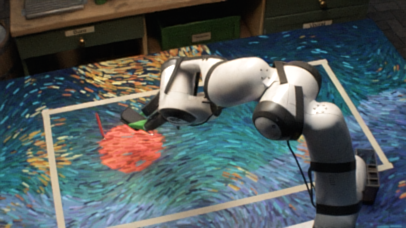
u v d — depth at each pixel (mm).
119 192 1896
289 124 1259
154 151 2028
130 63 2369
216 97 1397
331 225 1373
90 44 2541
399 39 3740
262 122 1271
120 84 2277
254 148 2043
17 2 2493
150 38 2927
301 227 1790
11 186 1900
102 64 2364
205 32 2801
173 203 1868
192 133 2092
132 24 2532
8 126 2104
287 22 2774
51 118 2137
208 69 1436
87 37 2510
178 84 1578
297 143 2062
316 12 2779
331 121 1274
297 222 1817
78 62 2866
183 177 1946
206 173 1960
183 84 1583
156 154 2018
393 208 1852
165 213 1839
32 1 2457
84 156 2006
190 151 2030
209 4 3045
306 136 1314
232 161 1999
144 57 2397
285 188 1916
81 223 1802
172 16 2867
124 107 2184
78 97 2221
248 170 1971
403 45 3690
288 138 1287
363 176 1471
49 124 2114
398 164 1991
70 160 1991
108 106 2187
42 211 1831
